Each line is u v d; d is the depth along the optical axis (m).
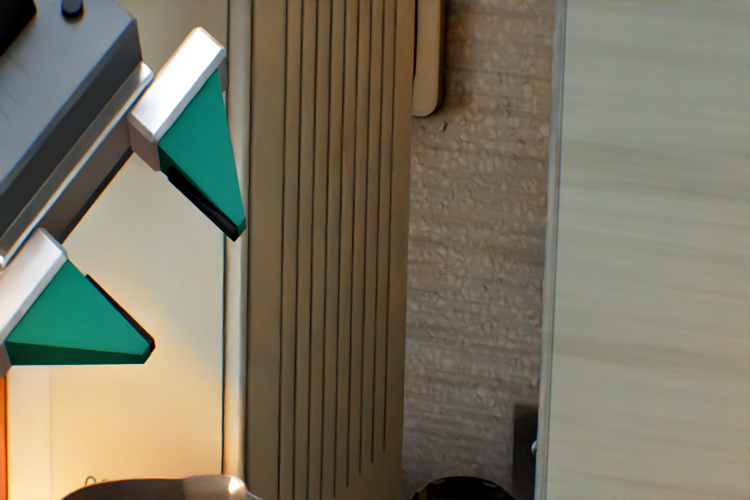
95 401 0.709
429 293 1.001
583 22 0.481
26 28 0.525
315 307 0.742
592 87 0.483
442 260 0.996
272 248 0.700
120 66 0.530
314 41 0.722
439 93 0.975
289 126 0.703
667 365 0.486
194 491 0.682
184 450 0.698
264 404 0.705
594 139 0.485
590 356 0.493
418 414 1.014
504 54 0.967
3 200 0.509
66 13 0.525
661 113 0.477
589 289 0.491
